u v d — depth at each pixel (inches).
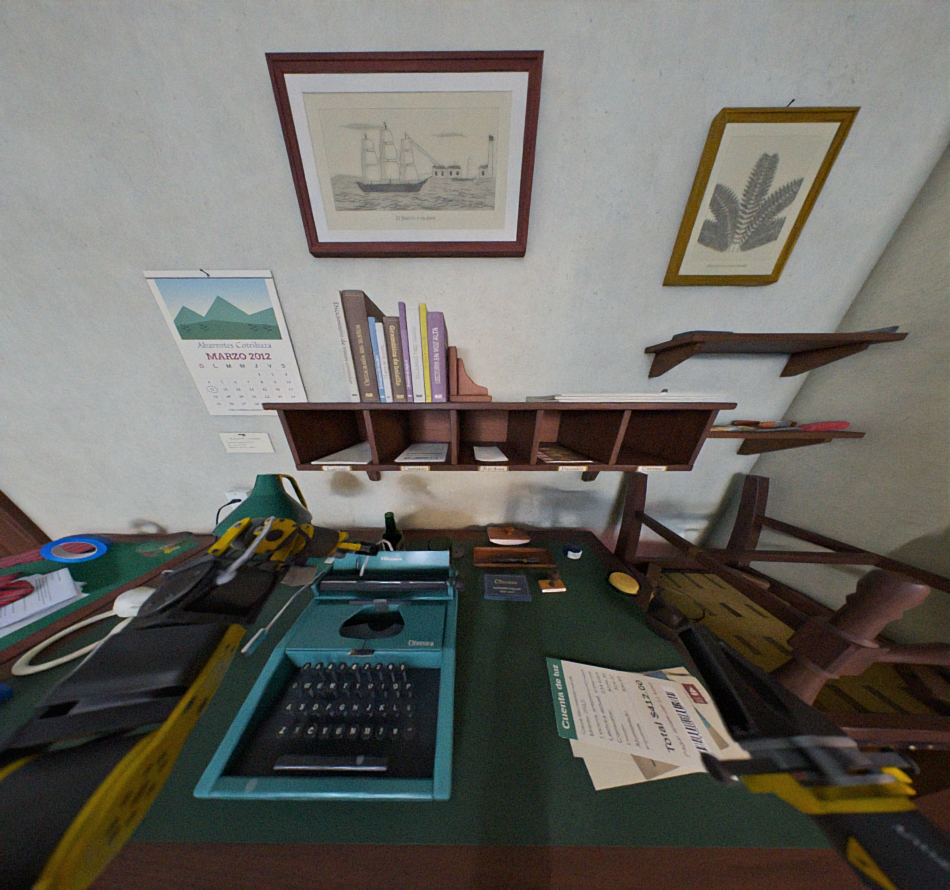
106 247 19.44
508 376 23.70
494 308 21.17
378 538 29.51
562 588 21.03
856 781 5.09
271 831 9.41
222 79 15.61
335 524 32.25
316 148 16.57
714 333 17.64
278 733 11.39
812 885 8.36
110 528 32.78
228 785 10.02
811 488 23.25
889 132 16.47
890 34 14.70
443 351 15.34
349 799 9.87
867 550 20.01
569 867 8.68
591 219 18.53
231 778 10.21
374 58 14.70
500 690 13.99
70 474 28.99
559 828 9.47
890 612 9.87
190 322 21.61
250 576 9.19
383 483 29.32
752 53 15.04
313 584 17.15
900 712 14.81
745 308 21.06
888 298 19.04
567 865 8.72
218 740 11.93
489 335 22.11
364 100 15.61
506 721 12.64
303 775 10.53
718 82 15.56
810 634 11.71
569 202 18.11
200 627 7.08
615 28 14.66
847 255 19.41
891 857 4.39
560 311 21.24
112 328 22.02
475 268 19.92
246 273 20.02
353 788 9.94
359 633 16.98
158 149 17.01
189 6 14.40
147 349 22.79
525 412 17.39
